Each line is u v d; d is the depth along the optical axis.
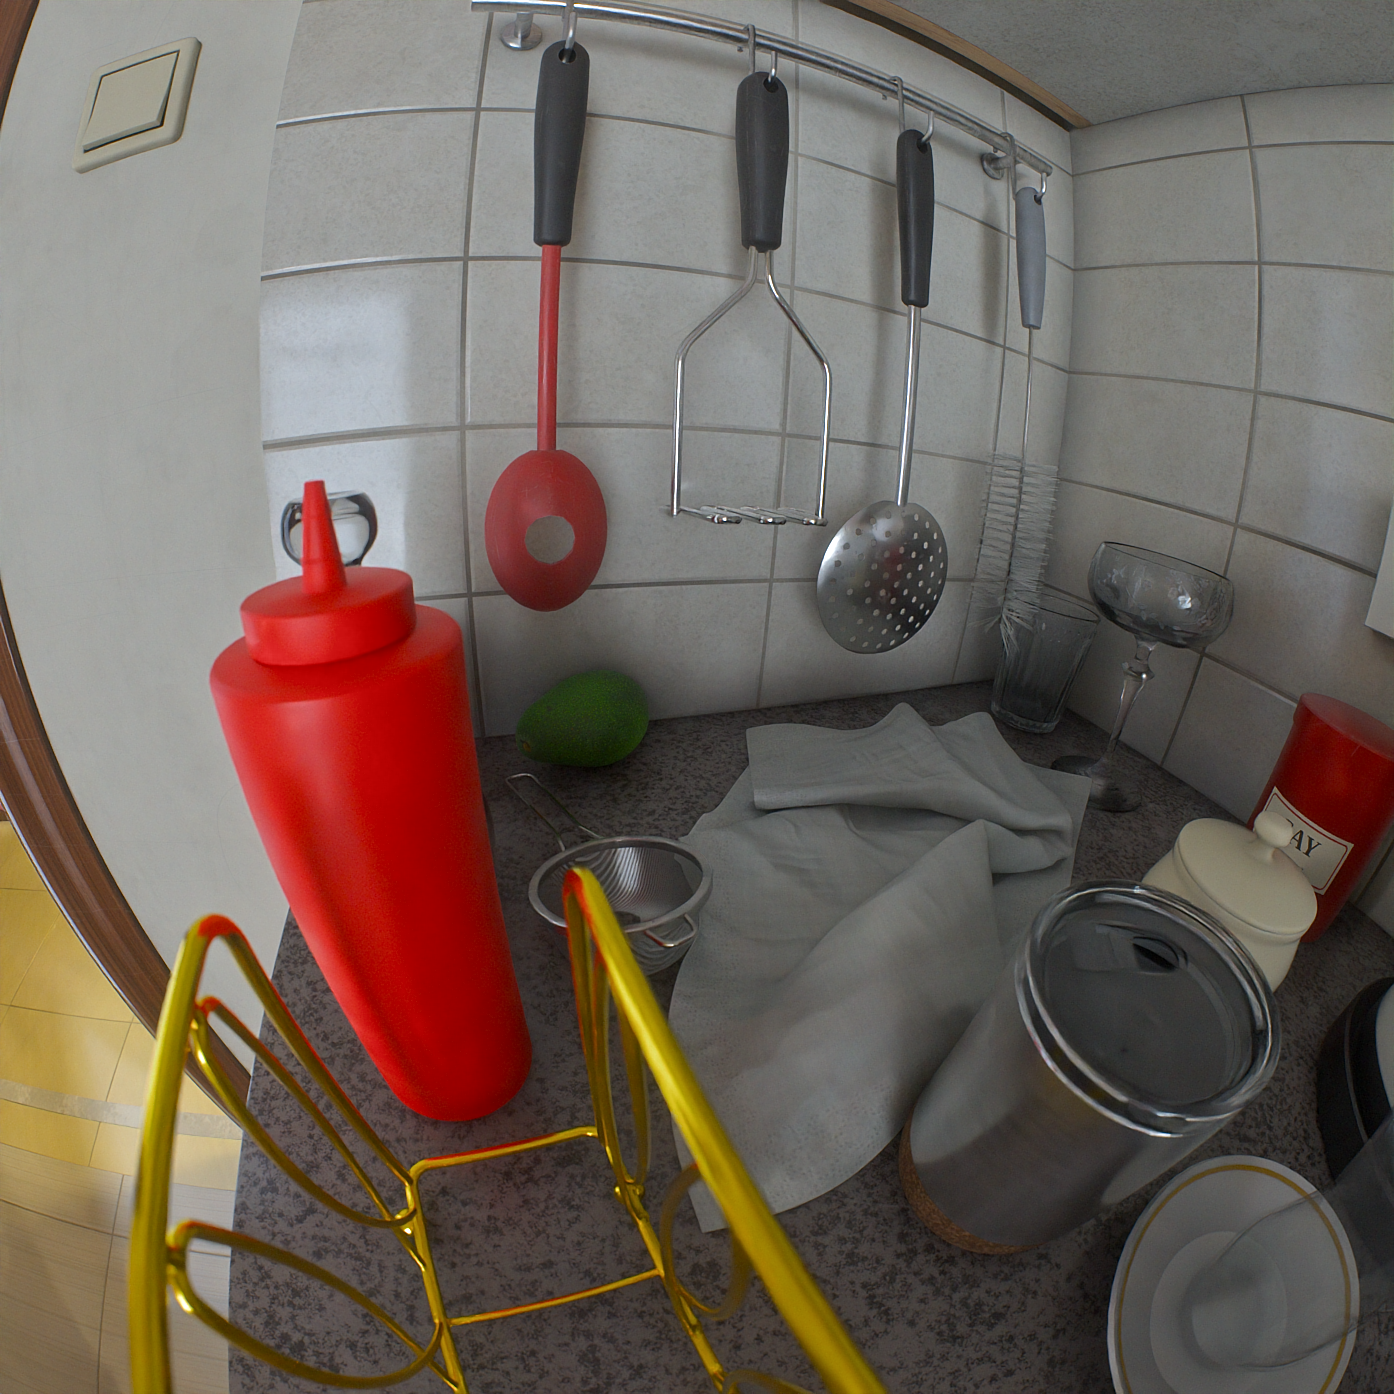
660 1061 0.052
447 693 0.107
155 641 0.287
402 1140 0.138
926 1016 0.161
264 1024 0.165
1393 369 0.132
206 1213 0.514
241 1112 0.051
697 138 0.255
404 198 0.229
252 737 0.086
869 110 0.264
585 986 0.098
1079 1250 0.093
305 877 0.099
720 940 0.229
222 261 0.214
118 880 0.334
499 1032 0.144
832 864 0.265
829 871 0.263
